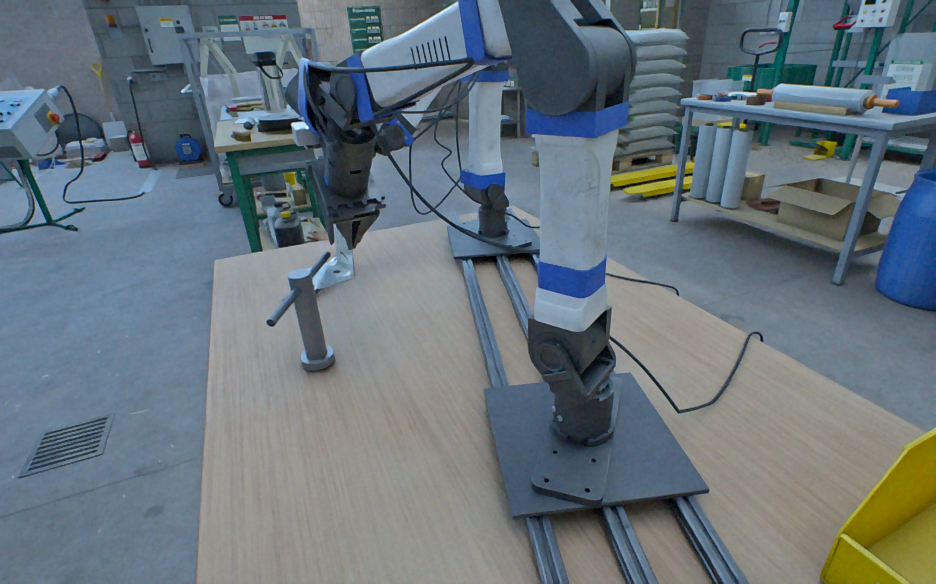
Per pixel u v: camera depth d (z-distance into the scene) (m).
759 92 2.952
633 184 4.616
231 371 0.759
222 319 0.907
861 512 0.407
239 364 0.775
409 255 1.133
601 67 0.379
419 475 0.562
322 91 0.575
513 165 5.500
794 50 6.282
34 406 2.092
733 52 7.045
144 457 1.798
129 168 6.327
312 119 0.600
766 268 2.927
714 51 7.317
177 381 2.202
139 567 1.415
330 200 0.661
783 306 2.531
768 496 0.515
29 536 1.524
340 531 0.502
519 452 0.550
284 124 2.534
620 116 0.428
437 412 0.655
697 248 3.234
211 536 0.504
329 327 0.863
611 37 0.400
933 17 4.989
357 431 0.630
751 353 0.738
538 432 0.576
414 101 0.563
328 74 0.595
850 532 0.415
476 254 1.051
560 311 0.486
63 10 7.034
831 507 0.500
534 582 0.446
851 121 2.445
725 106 3.062
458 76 0.481
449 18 0.443
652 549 0.469
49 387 2.207
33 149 3.882
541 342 0.514
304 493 0.547
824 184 3.063
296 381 0.729
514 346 0.784
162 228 4.117
